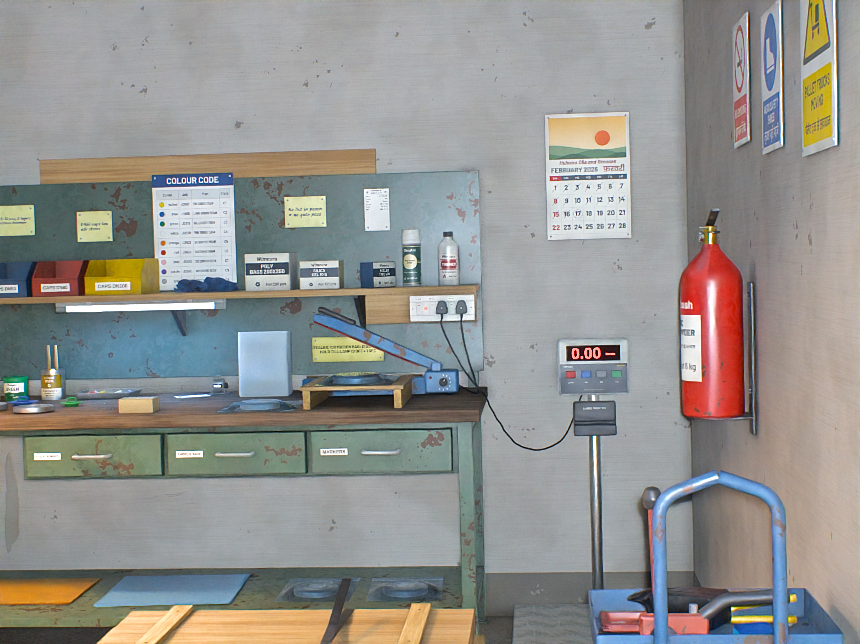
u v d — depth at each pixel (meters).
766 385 3.271
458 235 4.872
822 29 2.513
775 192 3.089
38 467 4.329
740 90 3.509
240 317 4.947
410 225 4.884
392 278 4.804
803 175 2.766
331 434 4.251
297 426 4.268
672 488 2.297
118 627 2.731
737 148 3.643
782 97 2.976
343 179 4.895
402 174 4.877
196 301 4.732
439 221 4.875
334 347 4.923
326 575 4.848
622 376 4.798
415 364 4.690
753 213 3.404
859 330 2.319
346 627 2.685
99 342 4.992
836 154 2.462
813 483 2.738
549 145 4.893
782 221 3.011
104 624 4.347
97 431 4.318
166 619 2.737
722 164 3.937
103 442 4.309
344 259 4.908
